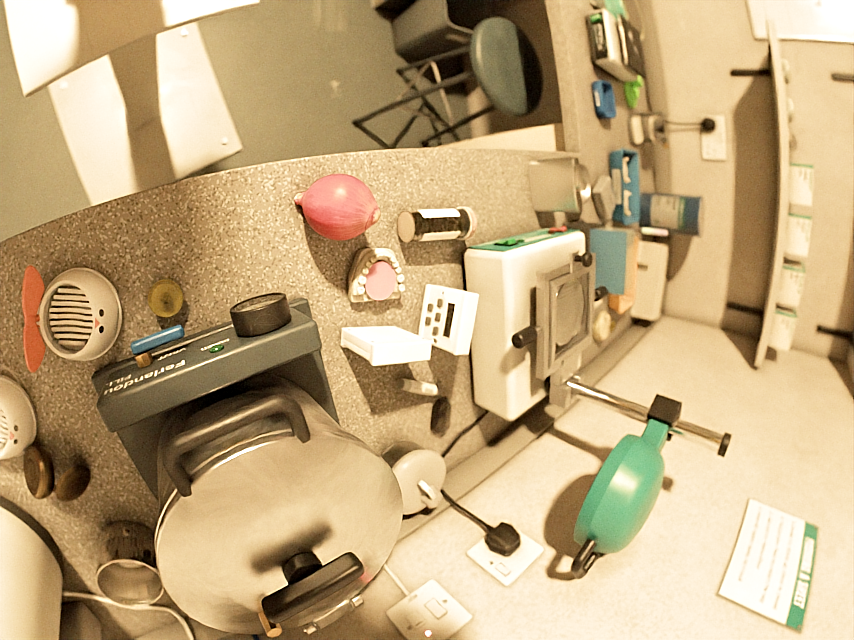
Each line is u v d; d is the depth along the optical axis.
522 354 0.520
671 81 0.836
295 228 0.370
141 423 0.286
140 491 0.307
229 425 0.196
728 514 0.409
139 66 0.470
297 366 0.388
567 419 0.738
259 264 0.355
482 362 0.557
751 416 0.590
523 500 0.557
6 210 0.569
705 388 0.727
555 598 0.381
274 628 0.209
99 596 0.269
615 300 0.887
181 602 0.186
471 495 0.587
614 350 0.961
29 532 0.197
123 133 0.757
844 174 0.498
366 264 0.410
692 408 0.674
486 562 0.450
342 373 0.450
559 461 0.627
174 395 0.244
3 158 0.516
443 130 1.301
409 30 1.137
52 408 0.234
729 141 0.770
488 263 0.479
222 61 0.884
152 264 0.284
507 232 0.586
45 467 0.206
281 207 0.354
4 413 0.182
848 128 0.435
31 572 0.167
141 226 0.268
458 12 1.166
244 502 0.204
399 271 0.440
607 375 0.871
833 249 0.596
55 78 0.215
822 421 0.487
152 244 0.279
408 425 0.543
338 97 1.178
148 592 0.275
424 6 1.029
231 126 0.970
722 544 0.367
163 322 0.302
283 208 0.356
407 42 1.173
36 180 0.617
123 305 0.272
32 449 0.206
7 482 0.197
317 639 0.358
